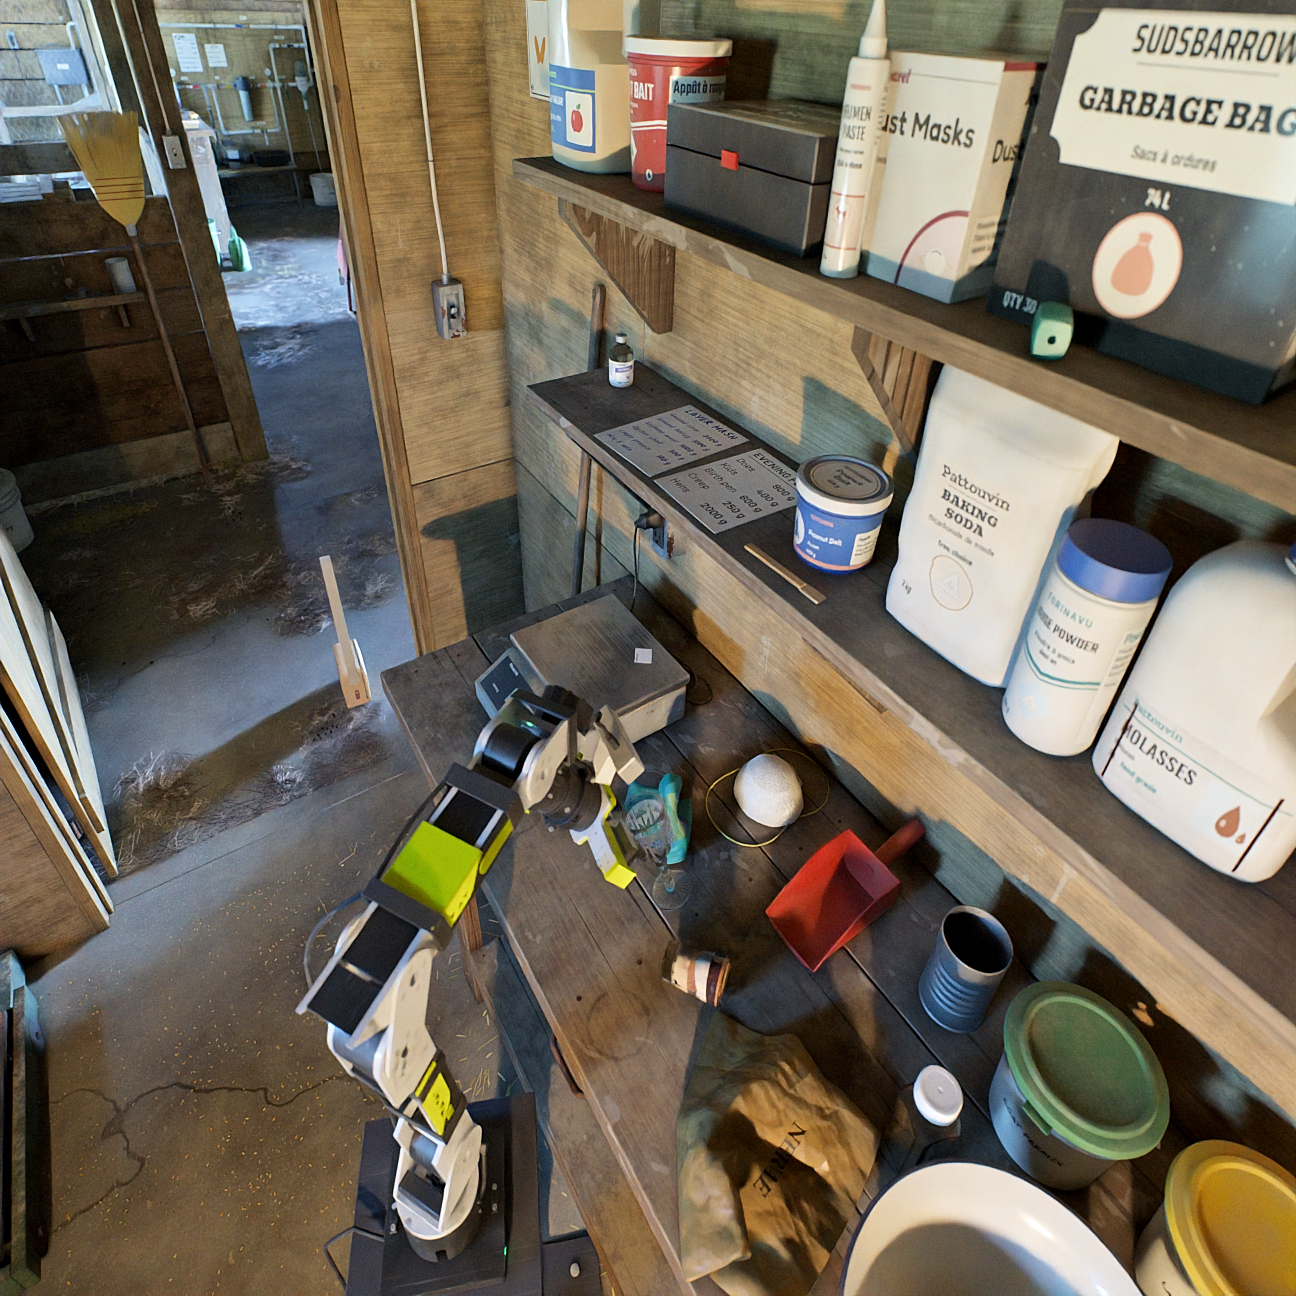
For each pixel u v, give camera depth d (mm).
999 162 600
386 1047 620
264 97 8039
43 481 3475
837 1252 777
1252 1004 534
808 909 1066
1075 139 540
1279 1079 768
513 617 2326
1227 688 554
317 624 2981
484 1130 971
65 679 2317
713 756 1278
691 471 1082
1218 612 548
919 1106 772
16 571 2310
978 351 574
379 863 2183
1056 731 674
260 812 2296
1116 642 617
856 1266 672
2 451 3339
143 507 3587
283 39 7912
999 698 749
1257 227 470
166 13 7318
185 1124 1672
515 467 2080
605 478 1650
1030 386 547
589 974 988
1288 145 448
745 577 909
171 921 2028
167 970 1928
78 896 1915
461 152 1643
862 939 1038
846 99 631
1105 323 558
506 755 744
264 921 2037
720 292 1161
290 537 3437
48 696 2001
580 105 1003
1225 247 486
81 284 3236
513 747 746
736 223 799
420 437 1886
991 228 632
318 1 1390
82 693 2648
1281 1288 657
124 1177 1594
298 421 4338
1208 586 555
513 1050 1609
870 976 999
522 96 1502
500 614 2291
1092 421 517
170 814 2283
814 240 733
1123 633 613
